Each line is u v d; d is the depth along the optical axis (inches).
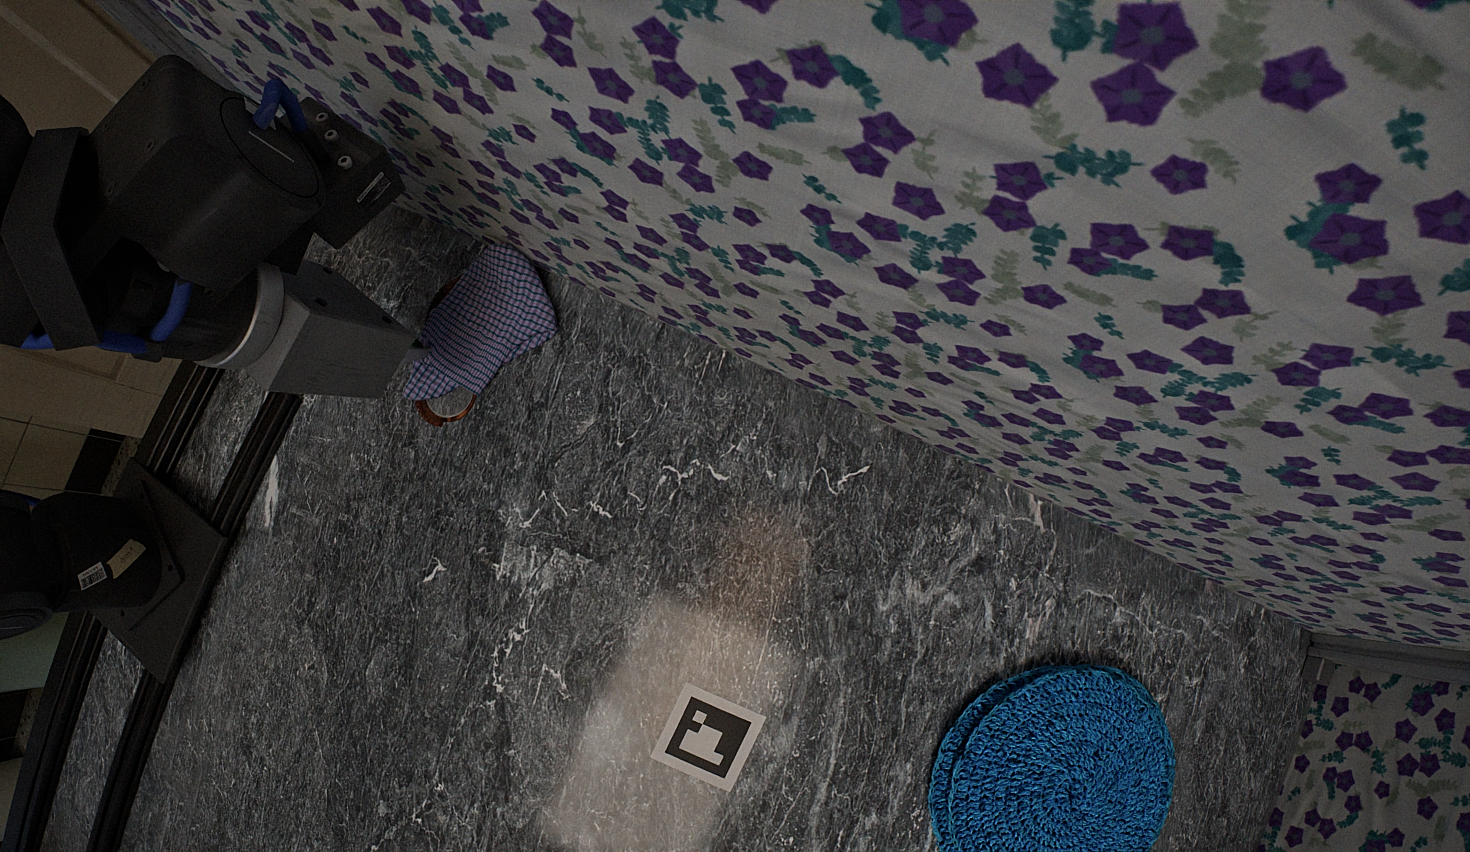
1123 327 6.87
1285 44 2.90
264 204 6.74
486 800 13.95
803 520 15.58
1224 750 13.73
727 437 16.09
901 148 6.02
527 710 14.52
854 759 14.15
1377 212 3.45
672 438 16.10
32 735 13.95
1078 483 12.99
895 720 14.36
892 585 15.16
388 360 12.35
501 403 16.38
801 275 10.10
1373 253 3.77
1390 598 9.32
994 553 15.28
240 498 15.23
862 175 6.79
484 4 6.50
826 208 7.82
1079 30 3.74
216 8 9.07
